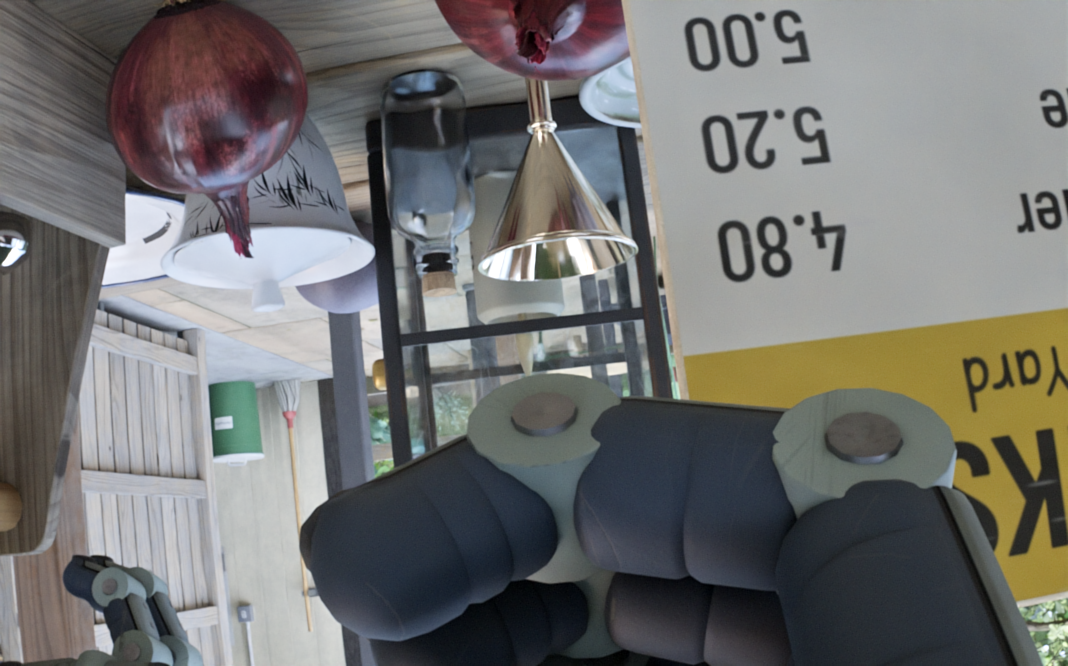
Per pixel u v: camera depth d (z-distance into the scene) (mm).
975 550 61
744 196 144
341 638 5490
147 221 604
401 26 424
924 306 140
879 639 56
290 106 370
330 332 2321
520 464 74
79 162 376
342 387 2296
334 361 2308
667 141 145
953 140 144
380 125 512
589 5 292
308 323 4332
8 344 400
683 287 142
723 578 73
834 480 67
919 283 141
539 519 74
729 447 72
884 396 74
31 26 351
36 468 389
